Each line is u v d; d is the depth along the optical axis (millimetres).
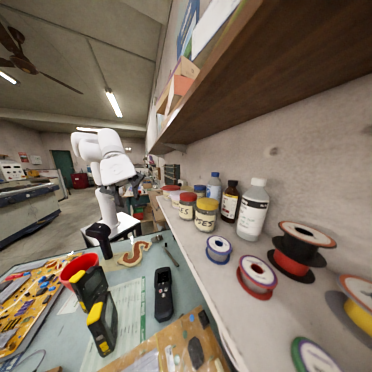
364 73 121
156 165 2099
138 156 6015
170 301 286
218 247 194
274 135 233
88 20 929
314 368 76
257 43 99
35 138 3872
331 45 95
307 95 170
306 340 91
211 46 160
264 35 92
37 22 918
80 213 2368
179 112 254
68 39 1075
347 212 150
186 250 222
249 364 86
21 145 3358
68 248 1347
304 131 186
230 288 148
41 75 1515
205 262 192
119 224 735
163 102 390
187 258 207
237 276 163
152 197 1159
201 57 179
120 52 1245
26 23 919
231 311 122
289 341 97
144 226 1939
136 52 1252
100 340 182
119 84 1792
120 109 2664
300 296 134
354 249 145
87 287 254
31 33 999
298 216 207
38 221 1733
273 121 232
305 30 85
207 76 143
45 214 1881
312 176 183
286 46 99
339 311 116
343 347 91
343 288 111
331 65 115
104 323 185
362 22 77
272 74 134
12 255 1191
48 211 1952
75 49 1182
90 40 1098
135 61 1372
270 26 85
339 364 83
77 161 4854
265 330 106
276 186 241
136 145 5822
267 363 86
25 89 1783
